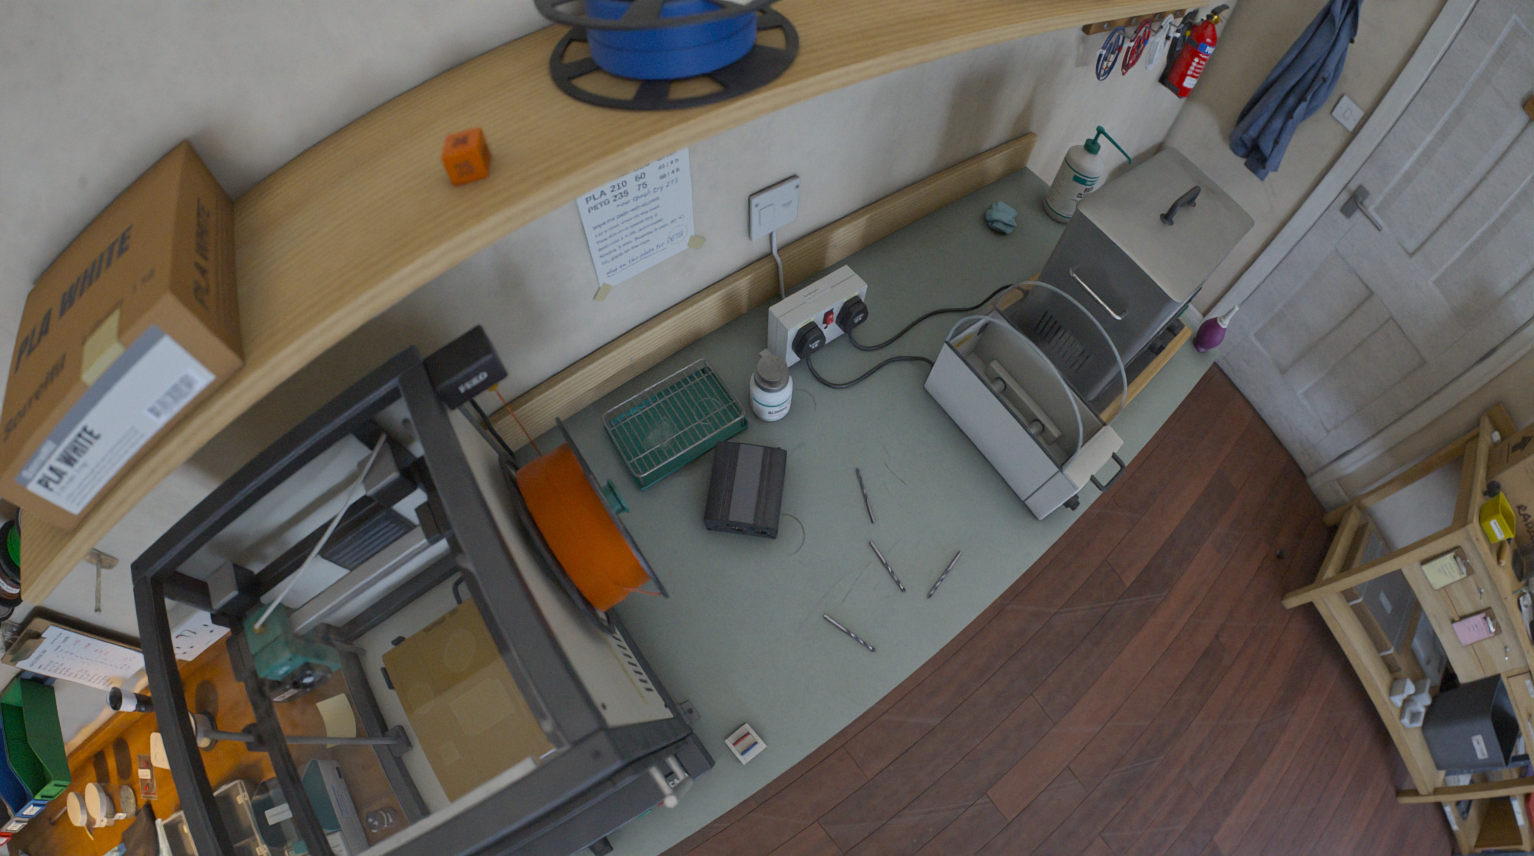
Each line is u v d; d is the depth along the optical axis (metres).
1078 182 1.020
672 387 0.913
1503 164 0.674
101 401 0.196
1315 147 1.258
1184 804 1.352
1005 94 0.955
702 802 0.662
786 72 0.386
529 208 0.331
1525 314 0.768
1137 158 1.745
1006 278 1.044
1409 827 1.142
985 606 0.782
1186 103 1.605
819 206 0.911
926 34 0.427
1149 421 0.920
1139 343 0.686
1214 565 1.705
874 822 1.385
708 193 0.738
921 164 0.988
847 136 0.810
